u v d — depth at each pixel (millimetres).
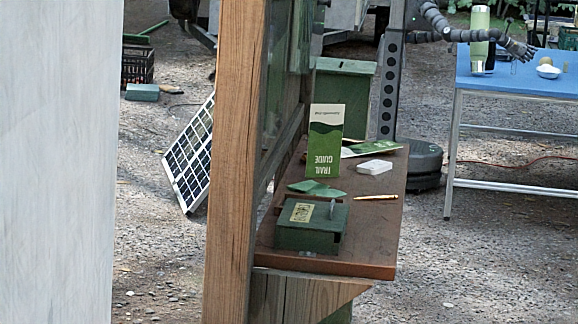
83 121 1940
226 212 3009
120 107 8843
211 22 9618
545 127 9210
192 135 7320
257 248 3162
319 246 3151
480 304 5685
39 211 1751
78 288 2007
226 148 2974
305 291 3099
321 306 3104
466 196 7337
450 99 9907
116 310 5305
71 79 1860
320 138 3796
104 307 2241
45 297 1820
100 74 2036
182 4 9732
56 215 1852
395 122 7396
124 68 10048
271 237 3252
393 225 3423
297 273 3118
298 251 3160
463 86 6676
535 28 11425
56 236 1864
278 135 3780
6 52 1545
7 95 1563
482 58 6828
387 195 3649
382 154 4145
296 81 4157
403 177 3895
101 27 2010
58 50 1776
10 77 1568
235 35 2911
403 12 7201
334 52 11541
